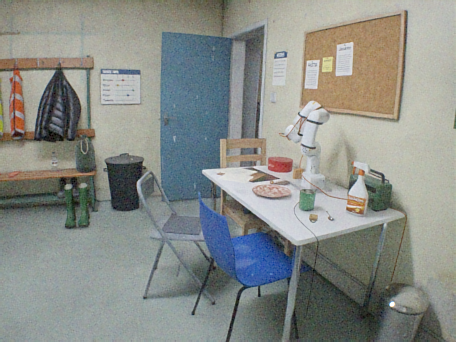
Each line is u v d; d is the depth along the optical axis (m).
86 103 3.109
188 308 1.725
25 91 2.778
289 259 1.523
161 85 3.194
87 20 2.894
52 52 2.814
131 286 1.887
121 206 3.135
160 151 3.397
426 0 1.251
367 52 1.632
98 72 3.089
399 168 1.521
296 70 2.306
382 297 1.341
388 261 1.603
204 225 1.392
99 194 3.384
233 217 2.180
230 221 3.065
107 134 3.293
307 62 2.148
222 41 3.340
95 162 3.300
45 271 1.914
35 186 3.039
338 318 1.667
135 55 3.224
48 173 2.885
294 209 1.481
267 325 1.612
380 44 1.539
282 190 1.753
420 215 1.409
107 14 2.972
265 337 1.517
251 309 1.749
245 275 1.365
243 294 1.895
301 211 1.466
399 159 1.517
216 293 1.892
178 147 3.437
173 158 3.444
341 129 1.912
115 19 3.024
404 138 1.479
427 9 1.256
